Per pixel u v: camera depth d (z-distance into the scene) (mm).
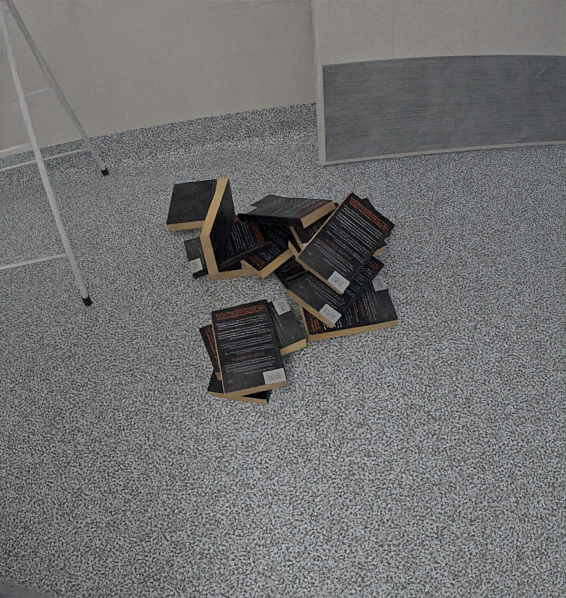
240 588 730
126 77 1244
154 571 753
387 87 1167
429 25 1045
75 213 1319
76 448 900
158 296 1113
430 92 1186
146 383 978
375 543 757
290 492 824
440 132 1284
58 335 1068
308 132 1432
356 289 1003
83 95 1264
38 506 830
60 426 931
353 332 997
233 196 1299
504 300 1027
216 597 723
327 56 1092
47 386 989
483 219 1179
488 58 1117
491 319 1001
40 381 998
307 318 992
